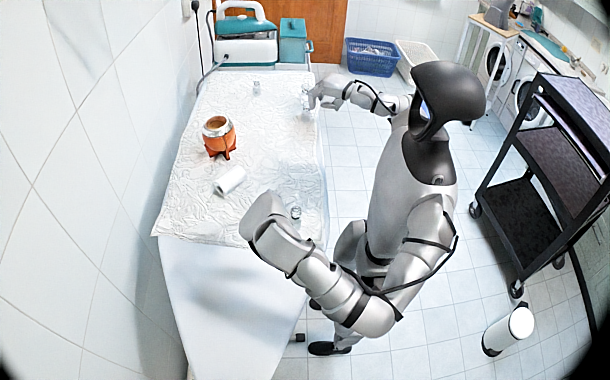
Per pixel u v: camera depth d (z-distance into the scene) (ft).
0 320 0.868
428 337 4.344
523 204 5.450
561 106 3.323
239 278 2.102
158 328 3.083
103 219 2.170
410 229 1.647
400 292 1.452
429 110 1.544
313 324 4.597
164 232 2.316
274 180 2.719
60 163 1.612
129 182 2.675
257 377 1.624
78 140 1.821
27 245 1.232
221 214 2.462
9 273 1.036
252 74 3.887
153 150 3.266
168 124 3.723
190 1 3.748
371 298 1.382
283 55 4.205
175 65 3.822
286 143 3.035
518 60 7.123
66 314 1.493
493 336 3.877
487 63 8.709
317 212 2.504
